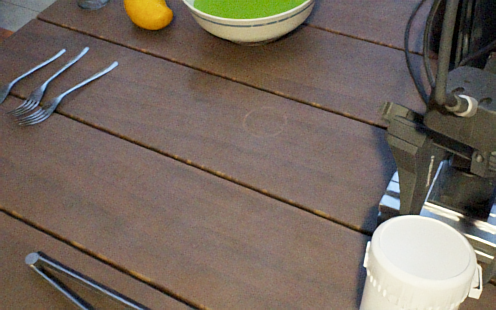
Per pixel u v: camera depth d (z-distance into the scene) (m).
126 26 1.058
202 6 0.992
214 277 0.695
